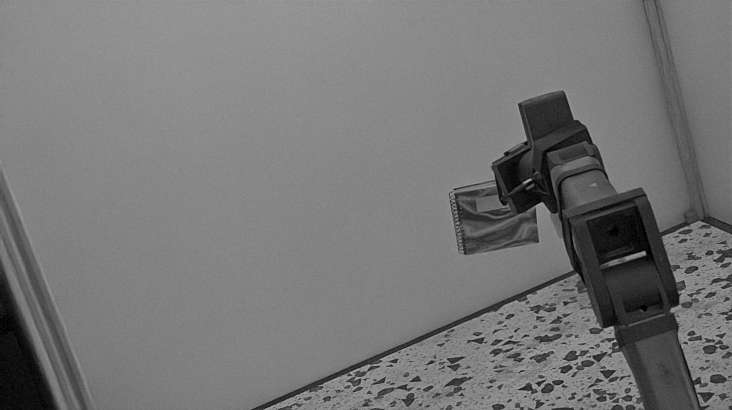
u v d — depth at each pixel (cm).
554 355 237.6
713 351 224.1
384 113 247.8
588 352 235.2
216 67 236.9
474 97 252.4
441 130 251.8
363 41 244.0
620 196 167.2
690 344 228.1
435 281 257.3
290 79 241.3
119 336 241.0
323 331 252.5
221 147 239.9
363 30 243.6
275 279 247.7
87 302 238.1
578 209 167.2
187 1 233.2
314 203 247.1
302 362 252.4
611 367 228.6
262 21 237.8
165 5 232.2
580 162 181.9
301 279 249.2
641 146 264.9
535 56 254.5
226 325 246.6
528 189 202.7
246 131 240.7
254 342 248.8
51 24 227.2
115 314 240.0
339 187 247.9
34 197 231.9
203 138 238.7
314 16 240.4
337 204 248.5
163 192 238.4
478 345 248.6
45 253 234.3
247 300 246.9
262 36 238.3
